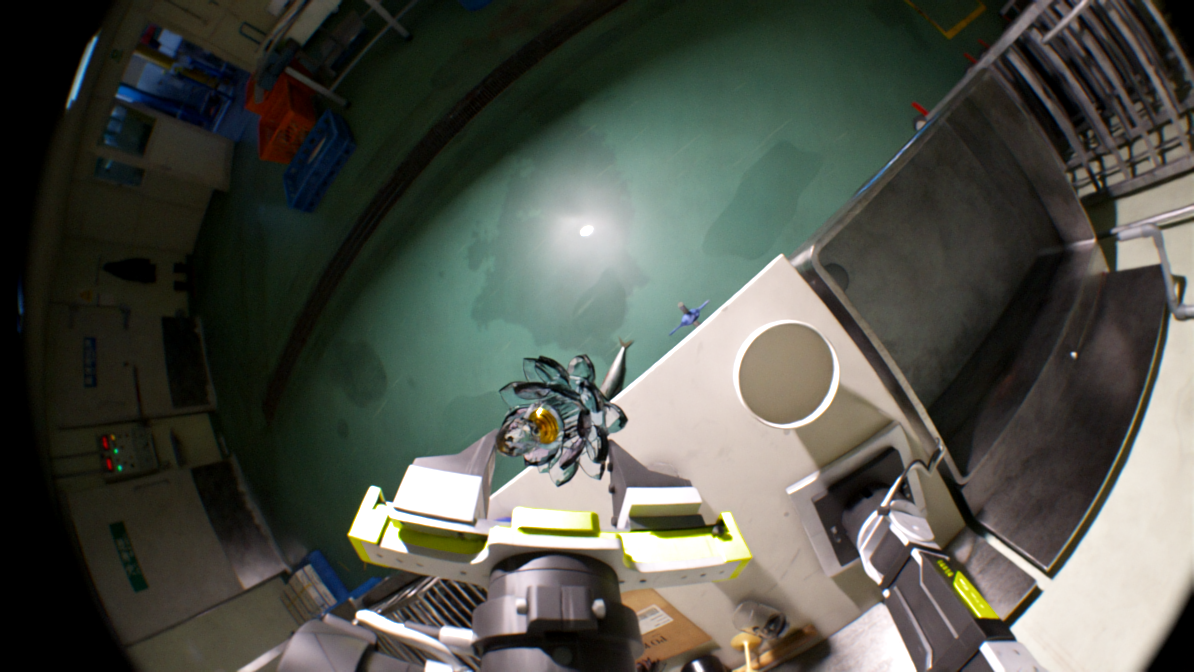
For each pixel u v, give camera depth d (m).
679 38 1.321
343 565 1.580
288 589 1.342
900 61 1.156
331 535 1.592
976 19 1.033
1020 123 0.391
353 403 1.532
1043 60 0.632
